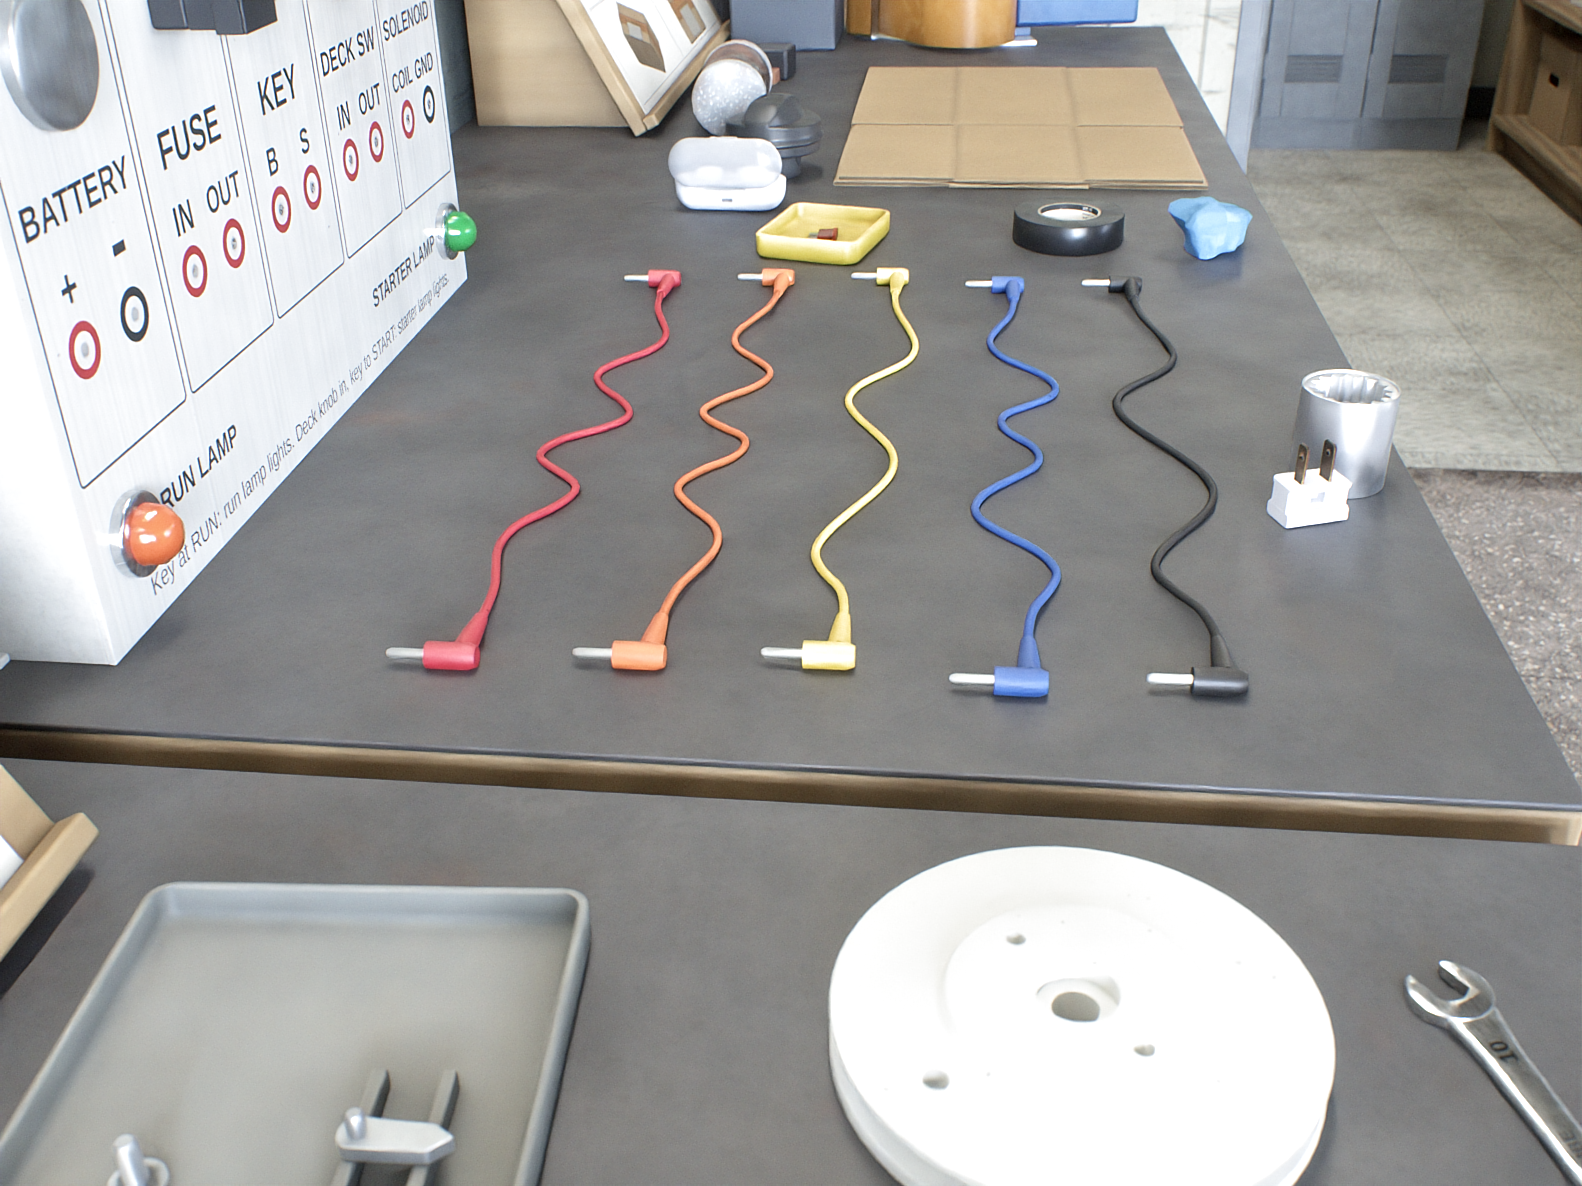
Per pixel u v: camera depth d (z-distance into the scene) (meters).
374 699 0.562
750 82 1.261
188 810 0.507
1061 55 1.567
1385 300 3.498
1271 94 4.608
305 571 0.648
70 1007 0.429
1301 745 0.525
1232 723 0.537
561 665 0.579
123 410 0.583
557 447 0.752
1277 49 4.544
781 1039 0.414
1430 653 0.573
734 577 0.635
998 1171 0.354
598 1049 0.412
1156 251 1.000
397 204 0.856
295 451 0.737
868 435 0.756
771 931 0.451
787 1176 0.375
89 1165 0.377
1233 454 0.728
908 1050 0.387
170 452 0.620
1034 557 0.644
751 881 0.470
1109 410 0.777
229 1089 0.397
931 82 1.431
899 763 0.521
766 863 0.477
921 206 1.101
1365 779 0.507
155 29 0.595
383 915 0.450
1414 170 4.457
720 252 1.018
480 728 0.544
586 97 1.325
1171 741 0.528
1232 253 0.993
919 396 0.798
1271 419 0.763
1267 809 0.508
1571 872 0.465
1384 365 3.158
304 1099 0.394
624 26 1.348
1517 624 2.270
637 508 0.692
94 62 0.542
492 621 0.609
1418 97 4.562
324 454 0.751
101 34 0.558
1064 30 1.687
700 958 0.441
